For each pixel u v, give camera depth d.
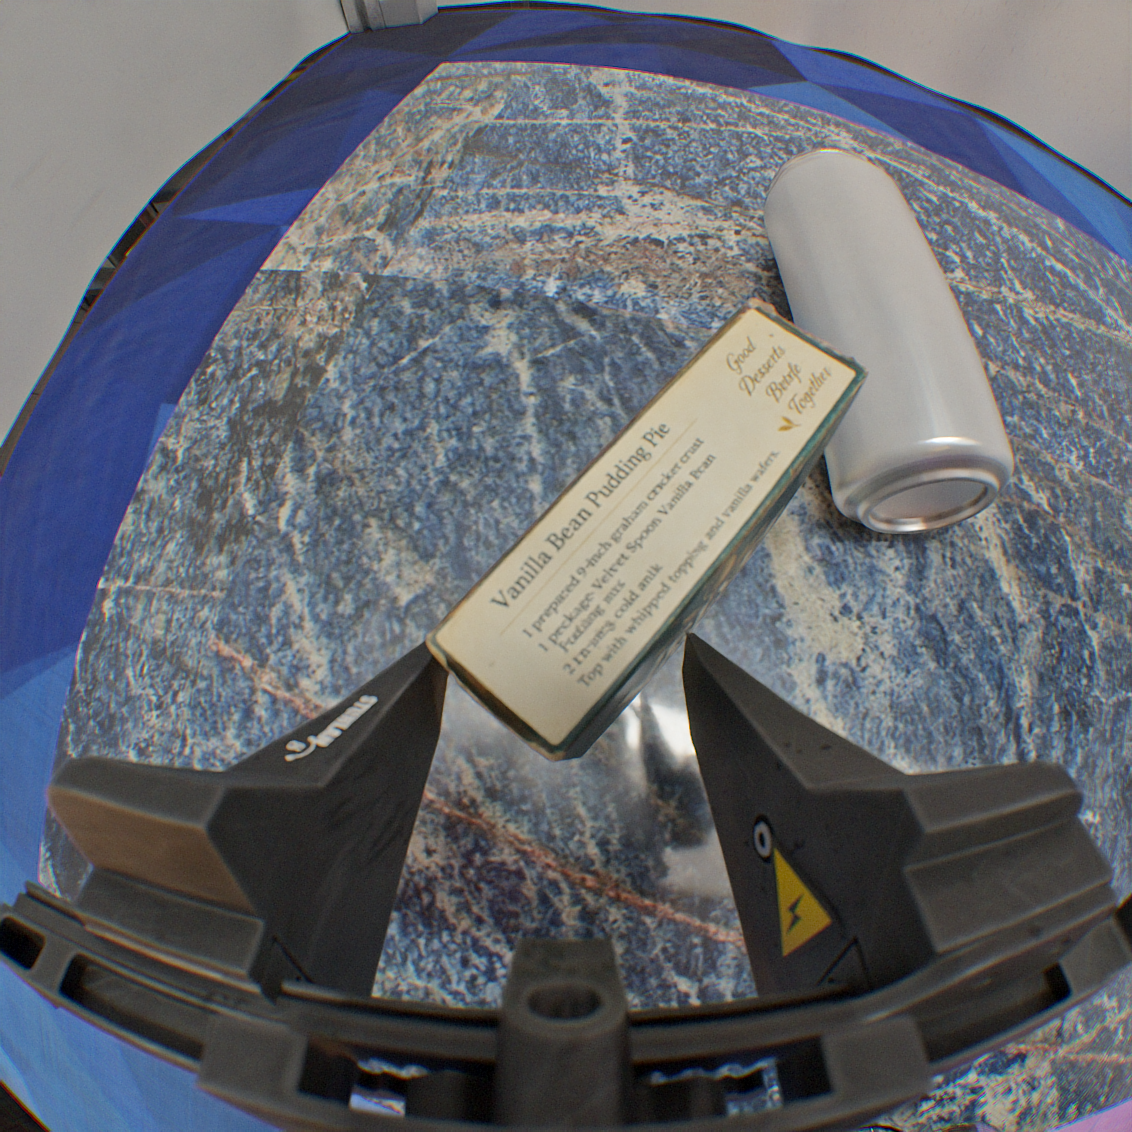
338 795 0.073
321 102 0.315
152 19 0.185
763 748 0.083
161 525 0.214
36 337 0.238
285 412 0.226
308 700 0.191
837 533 0.201
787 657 0.189
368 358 0.231
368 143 0.286
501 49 0.323
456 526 0.207
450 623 0.106
